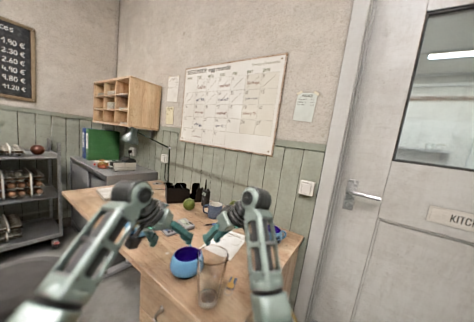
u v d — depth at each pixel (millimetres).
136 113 1473
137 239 420
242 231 938
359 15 783
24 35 1478
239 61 1144
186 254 659
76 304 276
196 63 1369
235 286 577
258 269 400
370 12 774
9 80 1459
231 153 1225
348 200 920
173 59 1516
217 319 462
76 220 1875
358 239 906
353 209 913
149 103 1546
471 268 703
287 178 1017
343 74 829
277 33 1010
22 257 1441
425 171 759
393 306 848
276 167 1051
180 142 1514
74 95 1825
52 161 1778
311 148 933
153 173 1665
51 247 1605
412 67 765
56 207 1863
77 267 284
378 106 837
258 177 1119
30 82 1557
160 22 1593
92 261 310
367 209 880
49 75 1652
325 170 891
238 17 1145
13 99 1502
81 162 1661
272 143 1047
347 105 826
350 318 941
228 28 1192
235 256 728
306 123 948
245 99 1132
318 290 1026
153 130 1726
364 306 914
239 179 1199
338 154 857
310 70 924
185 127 1454
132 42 1871
